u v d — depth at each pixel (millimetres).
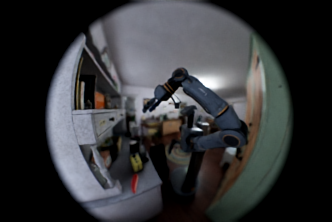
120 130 1075
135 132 1019
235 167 465
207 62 1011
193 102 5044
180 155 1742
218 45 561
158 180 334
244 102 2614
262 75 154
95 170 192
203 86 178
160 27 421
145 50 792
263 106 181
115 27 296
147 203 287
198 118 5443
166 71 1536
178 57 995
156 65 1262
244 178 214
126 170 370
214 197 553
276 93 109
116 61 905
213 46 607
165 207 498
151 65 1250
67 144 84
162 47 758
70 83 77
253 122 326
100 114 201
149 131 2589
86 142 129
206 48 681
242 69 849
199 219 316
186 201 575
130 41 560
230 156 1014
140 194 236
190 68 1329
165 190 762
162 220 335
